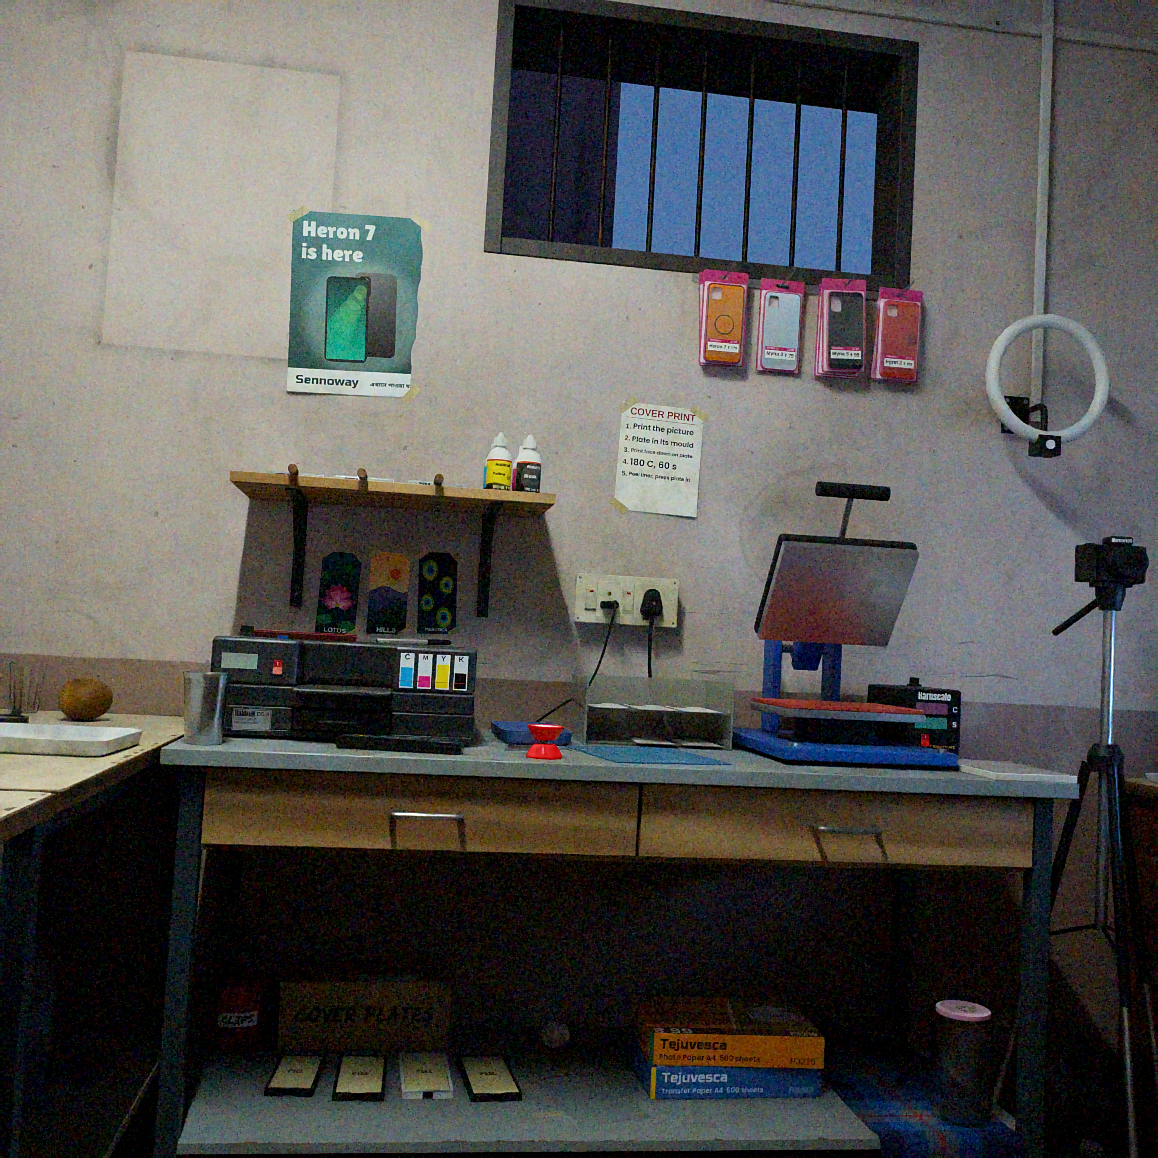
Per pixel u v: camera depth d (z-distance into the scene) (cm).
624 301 241.3
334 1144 171.4
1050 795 186.4
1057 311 255.1
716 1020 204.1
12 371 223.3
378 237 234.4
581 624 236.7
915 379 246.9
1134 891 214.3
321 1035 208.1
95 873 221.1
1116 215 258.3
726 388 243.5
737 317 240.4
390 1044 210.4
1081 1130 246.9
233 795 171.1
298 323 231.3
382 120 235.8
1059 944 248.2
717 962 237.4
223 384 228.8
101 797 153.4
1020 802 188.6
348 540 230.8
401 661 191.5
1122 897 202.8
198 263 229.3
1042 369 254.0
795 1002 239.3
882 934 242.7
